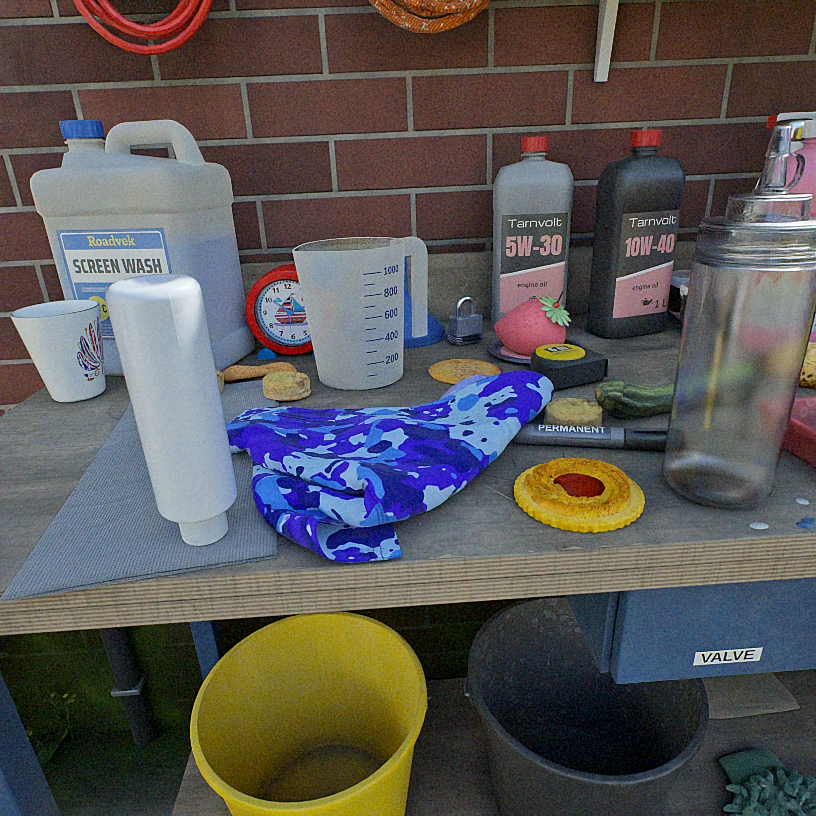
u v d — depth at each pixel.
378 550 0.365
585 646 0.966
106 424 0.577
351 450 0.462
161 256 0.637
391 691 0.920
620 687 0.947
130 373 0.319
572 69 0.799
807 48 0.805
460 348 0.762
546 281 0.791
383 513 0.366
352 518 0.370
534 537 0.375
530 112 0.817
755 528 0.374
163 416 0.325
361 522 0.366
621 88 0.811
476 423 0.479
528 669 0.980
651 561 0.368
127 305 0.299
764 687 1.072
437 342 0.790
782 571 0.378
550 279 0.790
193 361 0.323
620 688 0.947
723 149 0.850
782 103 0.830
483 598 0.373
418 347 0.774
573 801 0.715
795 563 0.376
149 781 1.129
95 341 0.629
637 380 0.628
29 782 0.515
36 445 0.538
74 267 0.667
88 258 0.658
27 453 0.523
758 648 0.471
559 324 0.673
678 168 0.711
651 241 0.732
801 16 0.789
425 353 0.749
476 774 0.950
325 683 0.974
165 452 0.335
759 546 0.368
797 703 1.041
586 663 0.973
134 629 1.132
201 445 0.340
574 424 0.503
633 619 0.452
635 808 0.719
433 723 1.040
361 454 0.450
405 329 0.777
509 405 0.496
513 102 0.811
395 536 0.379
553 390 0.560
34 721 1.211
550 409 0.518
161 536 0.390
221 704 0.847
